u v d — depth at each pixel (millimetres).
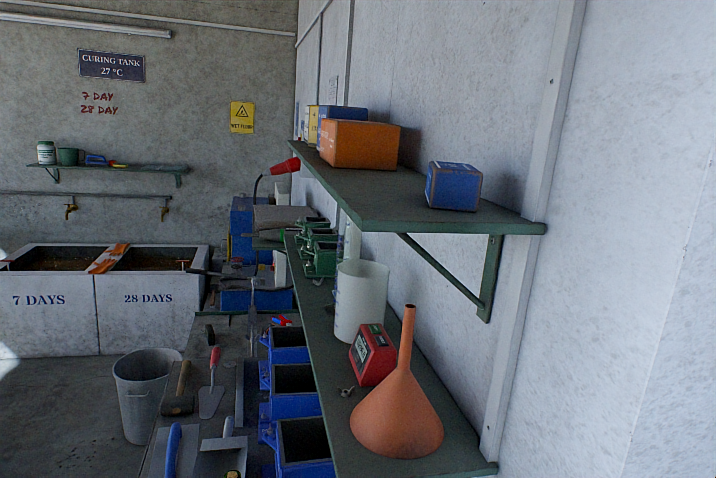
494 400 595
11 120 3335
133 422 2370
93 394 2795
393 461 597
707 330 384
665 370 386
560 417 491
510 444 584
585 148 460
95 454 2333
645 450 409
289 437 1219
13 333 3046
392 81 1107
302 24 3233
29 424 2503
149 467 1217
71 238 3652
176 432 1252
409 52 988
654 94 382
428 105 876
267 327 2186
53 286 3018
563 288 489
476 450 630
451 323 761
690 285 366
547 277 516
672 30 366
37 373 2956
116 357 3208
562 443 487
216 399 1514
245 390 1578
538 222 518
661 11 377
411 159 965
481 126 671
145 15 3323
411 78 973
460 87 741
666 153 370
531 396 542
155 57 3426
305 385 1496
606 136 433
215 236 3902
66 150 3304
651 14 386
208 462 1225
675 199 361
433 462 601
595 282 444
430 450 617
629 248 405
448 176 532
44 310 3048
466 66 721
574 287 473
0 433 2422
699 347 388
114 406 2703
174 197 3738
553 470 501
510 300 562
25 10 3171
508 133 600
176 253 3787
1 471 2184
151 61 3428
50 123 3395
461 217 511
